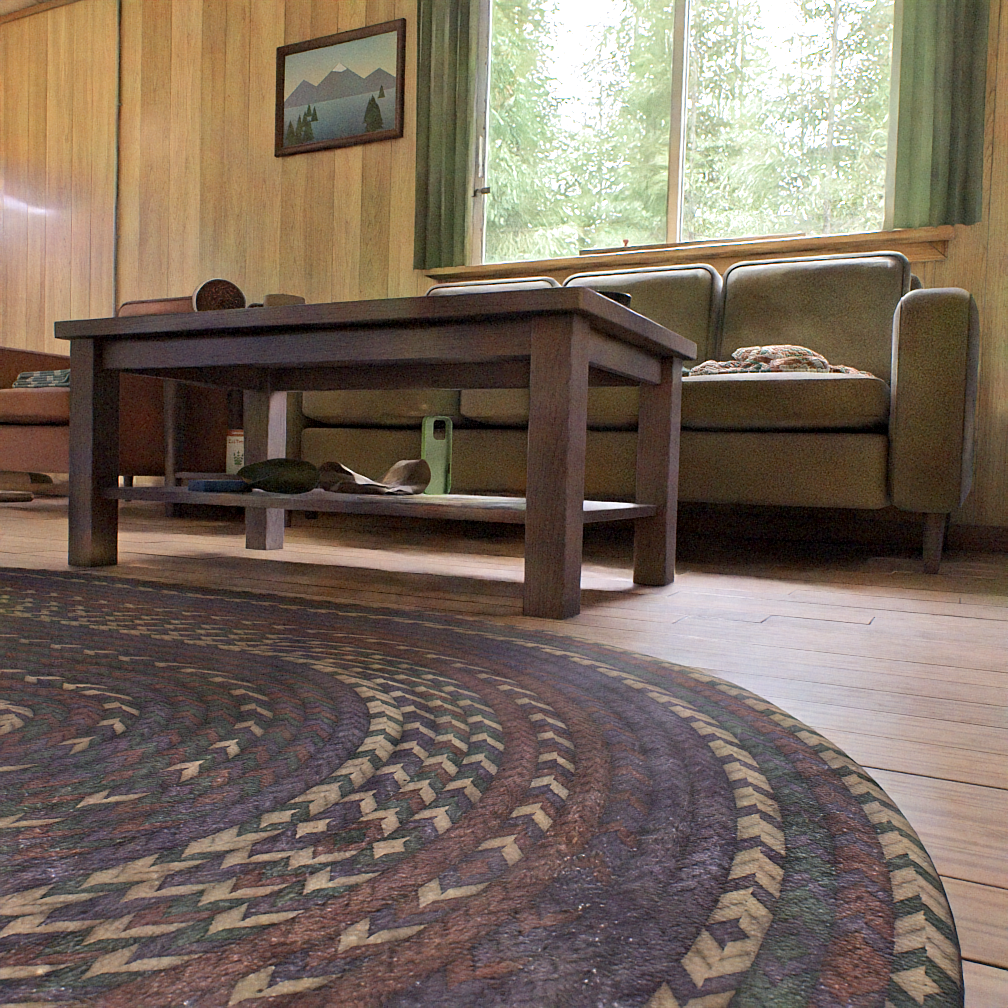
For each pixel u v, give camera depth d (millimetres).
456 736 644
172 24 4031
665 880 427
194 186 3993
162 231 4087
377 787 540
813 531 2835
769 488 2046
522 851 456
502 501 1427
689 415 2102
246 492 1610
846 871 441
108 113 4226
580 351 1204
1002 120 2589
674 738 655
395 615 1153
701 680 842
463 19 3267
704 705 756
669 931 378
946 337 1860
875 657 1011
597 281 2857
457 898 402
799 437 2016
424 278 3470
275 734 636
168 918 376
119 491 1594
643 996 331
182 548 2004
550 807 515
